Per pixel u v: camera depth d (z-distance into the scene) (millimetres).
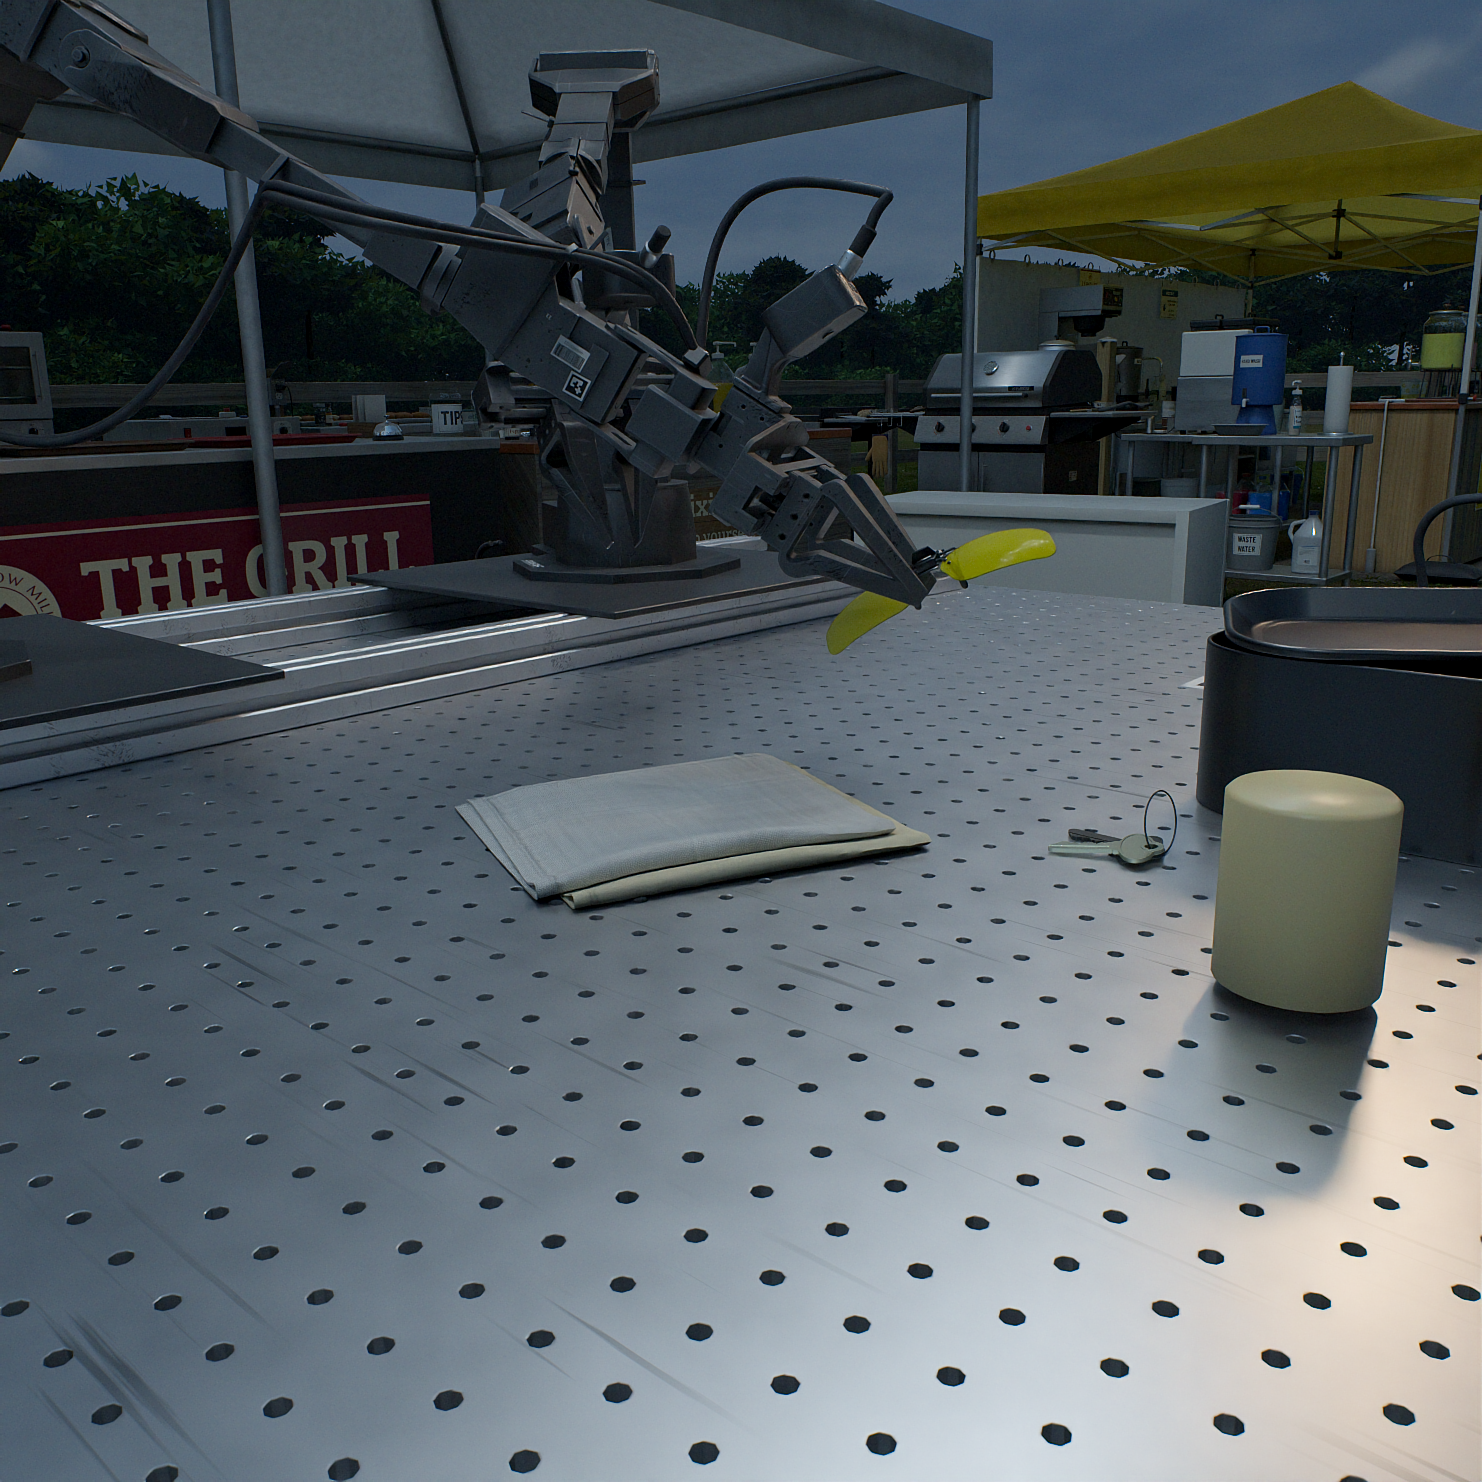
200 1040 441
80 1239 336
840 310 673
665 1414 275
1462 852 583
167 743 801
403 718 888
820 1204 347
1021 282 8993
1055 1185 353
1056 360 6225
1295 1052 421
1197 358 7798
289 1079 419
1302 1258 321
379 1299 312
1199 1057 419
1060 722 848
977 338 8624
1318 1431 267
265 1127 388
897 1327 300
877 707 897
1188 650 1076
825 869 592
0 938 529
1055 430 6260
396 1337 299
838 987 474
